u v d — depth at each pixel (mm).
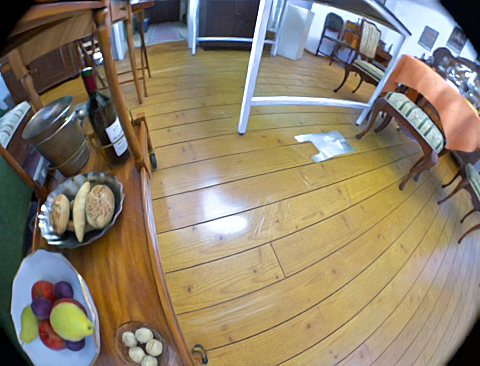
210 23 1475
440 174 1200
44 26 77
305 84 1506
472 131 399
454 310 392
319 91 1470
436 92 518
